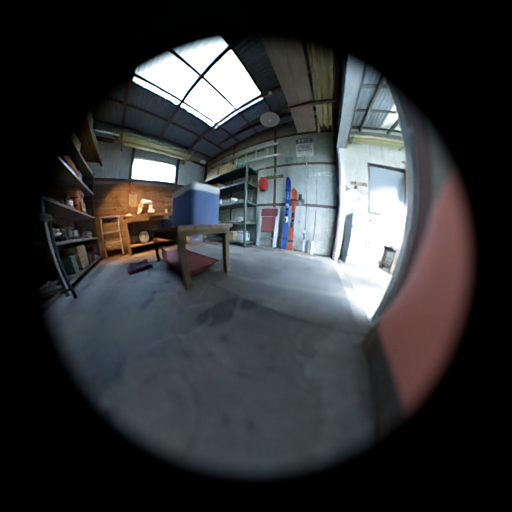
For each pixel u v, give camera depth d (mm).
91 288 369
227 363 285
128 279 670
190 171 2502
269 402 164
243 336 412
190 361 262
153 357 222
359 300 588
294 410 134
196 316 489
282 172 1863
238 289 783
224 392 186
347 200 1482
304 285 854
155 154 1456
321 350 318
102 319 234
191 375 214
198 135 1553
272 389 202
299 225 1868
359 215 1191
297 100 547
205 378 217
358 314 465
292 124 1351
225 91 646
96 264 804
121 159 871
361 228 1210
